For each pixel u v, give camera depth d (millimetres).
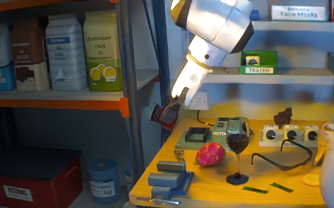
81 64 1387
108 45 1275
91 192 1759
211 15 723
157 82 1705
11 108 1980
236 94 1617
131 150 1310
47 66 1584
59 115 1919
